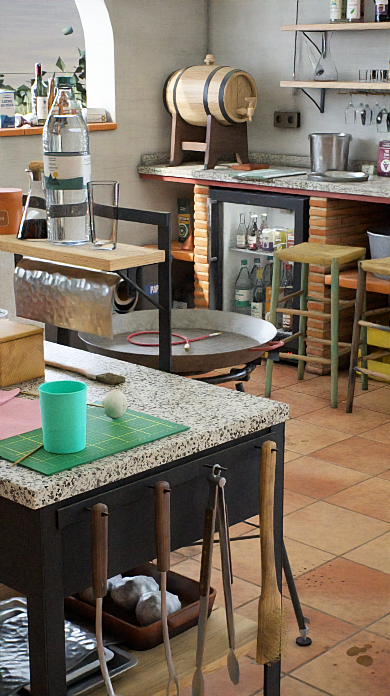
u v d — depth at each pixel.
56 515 1.702
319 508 3.924
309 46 5.877
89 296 2.198
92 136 5.858
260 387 5.343
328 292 5.450
